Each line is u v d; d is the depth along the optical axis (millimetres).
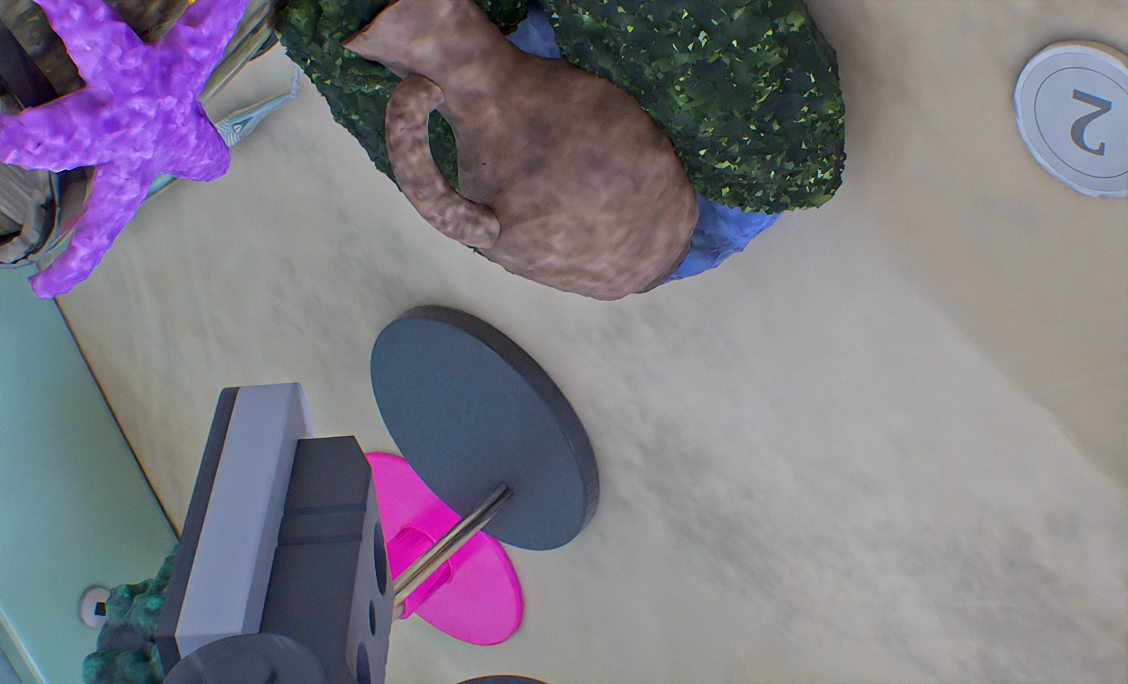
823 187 300
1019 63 276
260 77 401
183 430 517
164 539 554
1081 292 293
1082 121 272
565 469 400
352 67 295
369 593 159
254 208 431
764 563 384
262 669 134
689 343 360
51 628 529
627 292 305
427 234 394
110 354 521
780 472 365
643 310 364
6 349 512
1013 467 324
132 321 501
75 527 532
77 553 533
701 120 288
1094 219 283
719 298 348
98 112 251
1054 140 277
